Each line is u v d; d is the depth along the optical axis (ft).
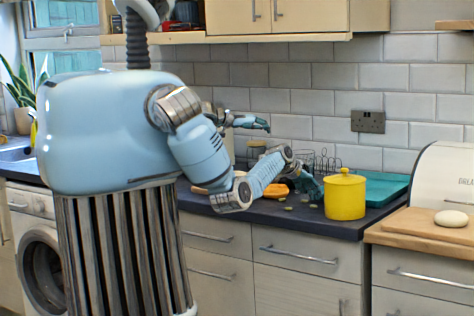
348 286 6.082
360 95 7.716
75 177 4.713
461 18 6.838
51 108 4.654
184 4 8.221
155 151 5.050
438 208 6.216
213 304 7.203
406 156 7.550
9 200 9.064
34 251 8.999
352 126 7.841
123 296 5.279
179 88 4.752
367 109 7.705
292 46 8.109
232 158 8.597
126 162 4.883
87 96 4.660
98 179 4.795
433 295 5.656
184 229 7.195
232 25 7.230
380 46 7.428
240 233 6.721
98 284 5.081
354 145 7.932
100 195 4.937
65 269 5.237
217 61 8.876
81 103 4.643
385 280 5.907
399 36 7.264
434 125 7.267
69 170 4.686
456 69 6.972
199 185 4.959
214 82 8.977
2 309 10.483
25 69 11.965
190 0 8.259
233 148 8.592
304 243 6.267
